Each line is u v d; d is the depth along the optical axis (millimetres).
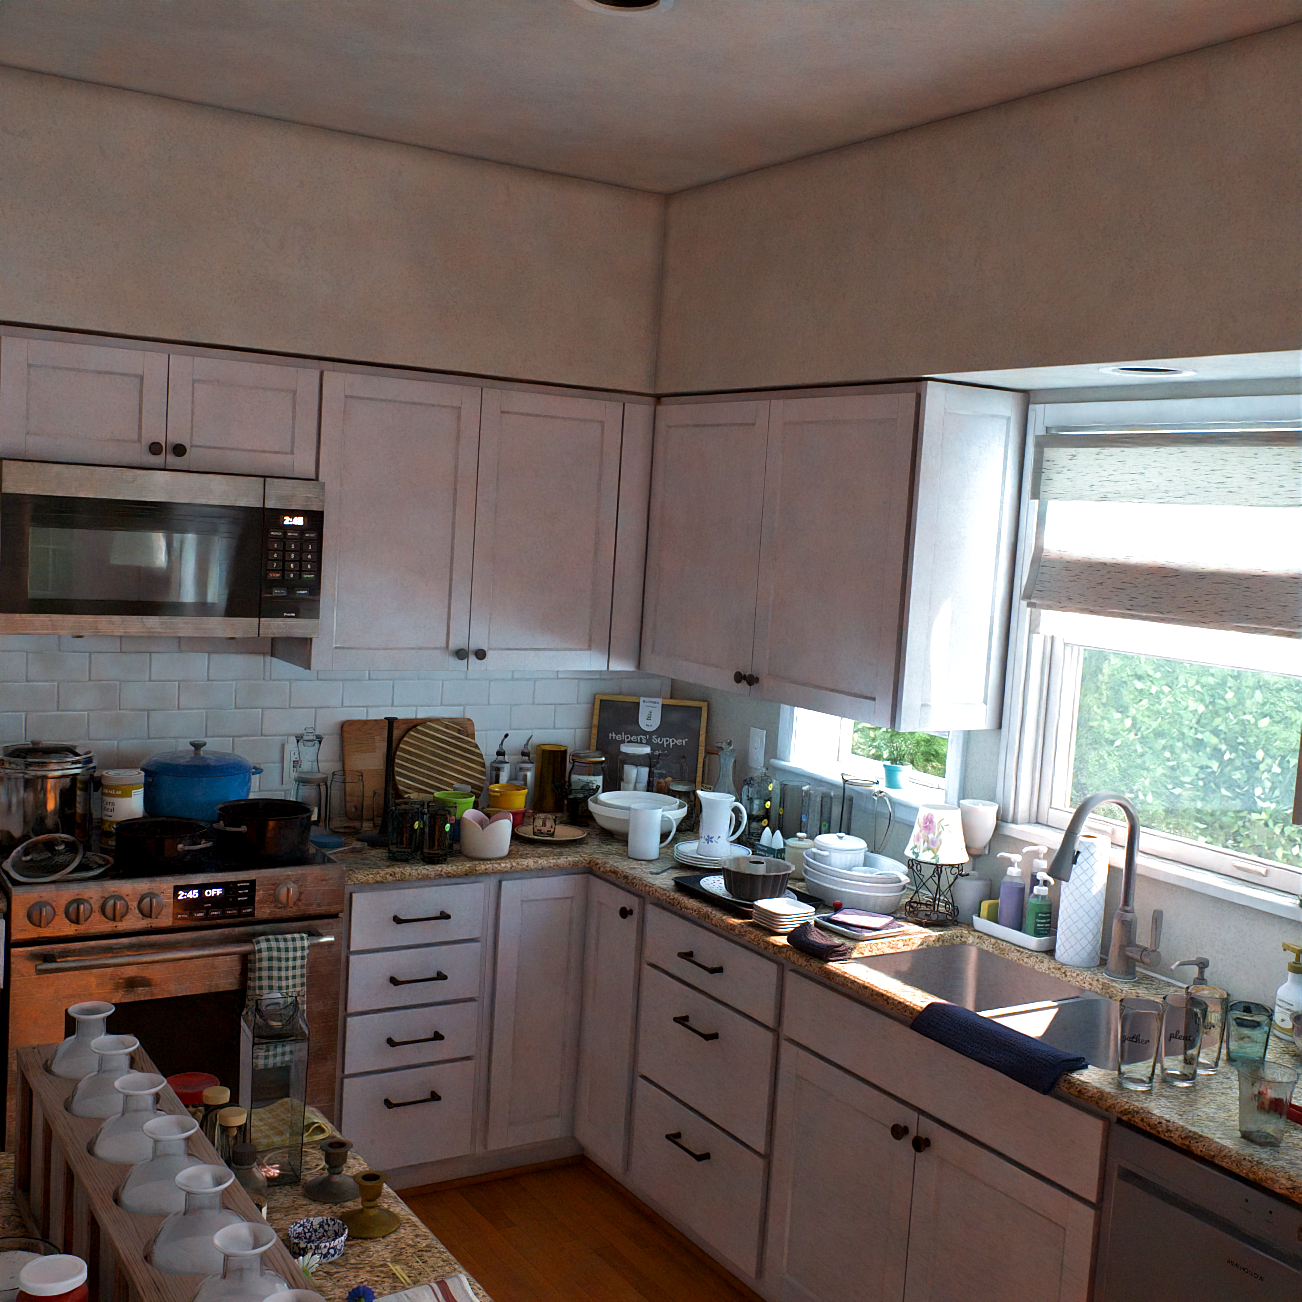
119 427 3599
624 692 4788
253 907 3539
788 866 3654
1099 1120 2558
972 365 3230
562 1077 4090
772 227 3846
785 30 2784
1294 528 2914
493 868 3885
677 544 4268
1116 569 3275
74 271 3483
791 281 3777
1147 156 2837
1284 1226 2253
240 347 3721
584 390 4259
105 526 3528
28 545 3444
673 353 4241
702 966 3524
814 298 3697
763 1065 3377
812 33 2792
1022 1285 2715
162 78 3385
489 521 4128
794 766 4268
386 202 3855
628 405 4317
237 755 3945
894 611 3470
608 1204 3999
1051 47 2786
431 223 3925
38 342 3479
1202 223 2731
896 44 2824
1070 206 2998
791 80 3097
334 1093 3703
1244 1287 2311
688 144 3684
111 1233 1451
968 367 3240
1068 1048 3126
